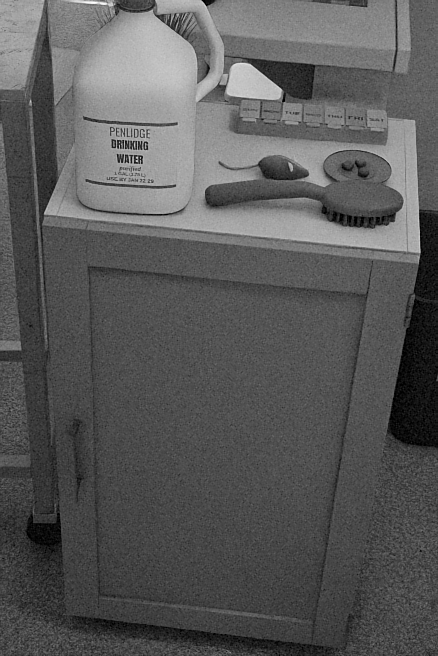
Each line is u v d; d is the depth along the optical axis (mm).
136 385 1536
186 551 1738
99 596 1826
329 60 1593
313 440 1562
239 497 1650
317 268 1373
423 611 1962
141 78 1293
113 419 1580
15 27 1609
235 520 1682
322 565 1723
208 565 1753
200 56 3585
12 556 2015
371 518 2122
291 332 1448
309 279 1385
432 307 2032
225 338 1467
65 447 1616
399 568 2033
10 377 2379
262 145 1547
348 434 1538
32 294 1675
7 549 2026
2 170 3009
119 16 1303
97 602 1831
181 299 1435
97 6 3842
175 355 1494
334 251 1363
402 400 2209
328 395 1508
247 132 1572
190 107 1330
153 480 1648
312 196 1400
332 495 1625
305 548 1703
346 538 1668
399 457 2249
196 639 1897
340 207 1385
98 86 1296
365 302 1402
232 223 1396
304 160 1521
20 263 1639
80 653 1866
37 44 1598
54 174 1893
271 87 2706
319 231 1391
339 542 1675
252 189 1398
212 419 1559
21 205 1577
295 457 1586
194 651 1879
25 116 1491
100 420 1584
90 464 1632
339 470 1583
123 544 1745
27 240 1614
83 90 1303
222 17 1624
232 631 1838
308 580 1748
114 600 1823
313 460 1586
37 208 2876
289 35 1588
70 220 1389
